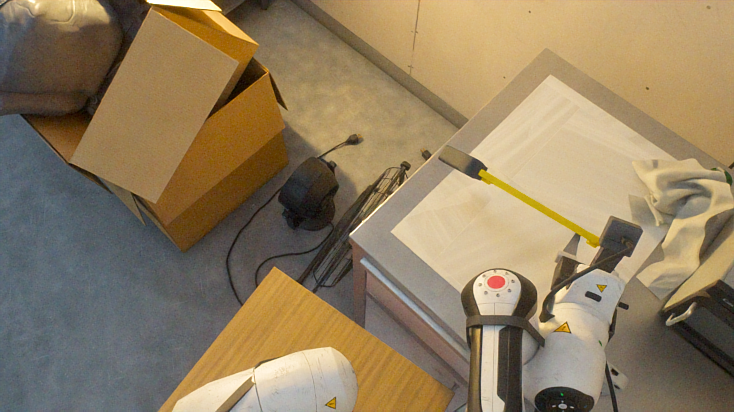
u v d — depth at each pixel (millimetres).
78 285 2138
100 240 2217
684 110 1563
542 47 1782
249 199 2295
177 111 1530
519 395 654
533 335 736
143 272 2160
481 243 1121
